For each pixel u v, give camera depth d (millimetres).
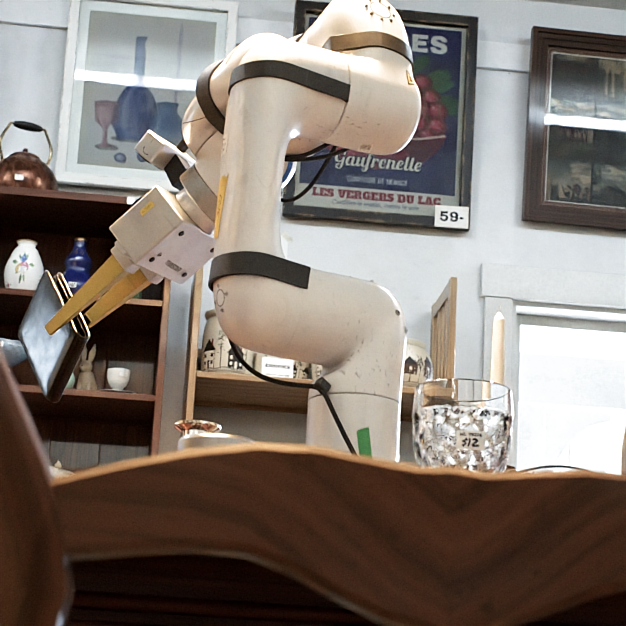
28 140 5419
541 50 5607
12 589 619
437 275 5456
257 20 5590
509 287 5448
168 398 5259
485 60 5644
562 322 5553
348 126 1622
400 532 641
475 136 5591
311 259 5423
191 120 1848
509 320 5426
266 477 639
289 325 1545
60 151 5375
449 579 639
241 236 1547
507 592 639
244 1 5622
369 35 1657
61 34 5521
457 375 5380
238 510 634
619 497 652
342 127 1622
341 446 1547
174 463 637
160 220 1835
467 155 5511
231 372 5082
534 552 644
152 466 636
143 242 1837
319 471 642
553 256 5516
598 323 5566
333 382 1567
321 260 5426
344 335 1569
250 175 1558
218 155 1848
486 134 5598
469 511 646
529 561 643
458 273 5466
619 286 5491
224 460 639
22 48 5495
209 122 1833
